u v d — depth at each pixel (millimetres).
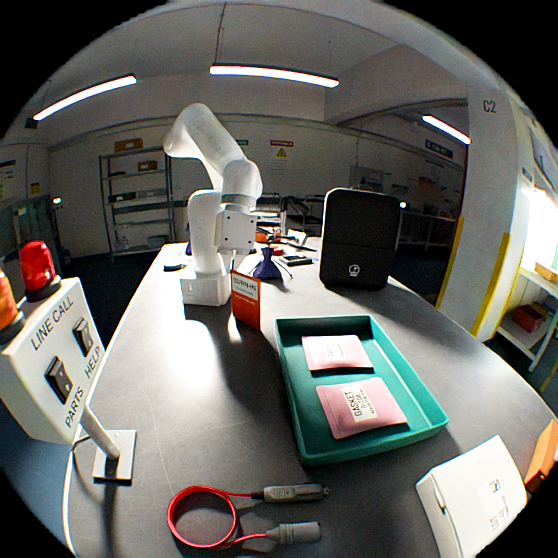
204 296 605
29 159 1914
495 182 1150
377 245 665
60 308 158
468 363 423
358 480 241
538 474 114
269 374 410
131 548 136
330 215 652
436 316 602
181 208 3779
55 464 738
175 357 435
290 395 321
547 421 224
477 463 187
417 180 4570
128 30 813
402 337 513
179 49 1719
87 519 146
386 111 2320
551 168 1186
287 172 3930
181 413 325
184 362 425
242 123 3329
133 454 250
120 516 170
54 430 121
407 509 195
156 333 498
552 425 172
